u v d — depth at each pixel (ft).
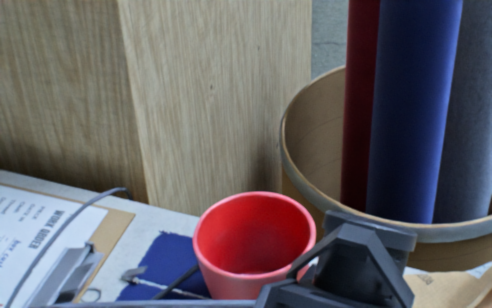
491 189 4.288
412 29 3.180
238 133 3.927
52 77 2.843
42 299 2.558
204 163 3.562
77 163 3.079
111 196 3.132
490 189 4.267
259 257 2.634
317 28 8.612
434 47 3.231
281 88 4.482
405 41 3.224
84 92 2.837
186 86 3.200
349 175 4.372
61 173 3.146
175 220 2.875
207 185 3.654
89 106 2.871
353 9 3.772
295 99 4.219
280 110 4.550
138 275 2.677
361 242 1.610
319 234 3.822
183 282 2.652
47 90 2.891
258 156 4.320
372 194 3.835
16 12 2.713
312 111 4.448
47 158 3.119
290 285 1.670
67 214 2.883
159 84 2.957
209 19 3.290
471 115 3.891
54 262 2.694
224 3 3.413
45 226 2.839
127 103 2.801
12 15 2.727
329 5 8.977
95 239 2.791
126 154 2.959
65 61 2.776
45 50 2.775
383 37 3.306
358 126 4.126
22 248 2.759
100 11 2.592
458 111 3.916
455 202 4.250
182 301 1.734
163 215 2.895
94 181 3.111
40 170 3.177
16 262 2.711
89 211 2.894
